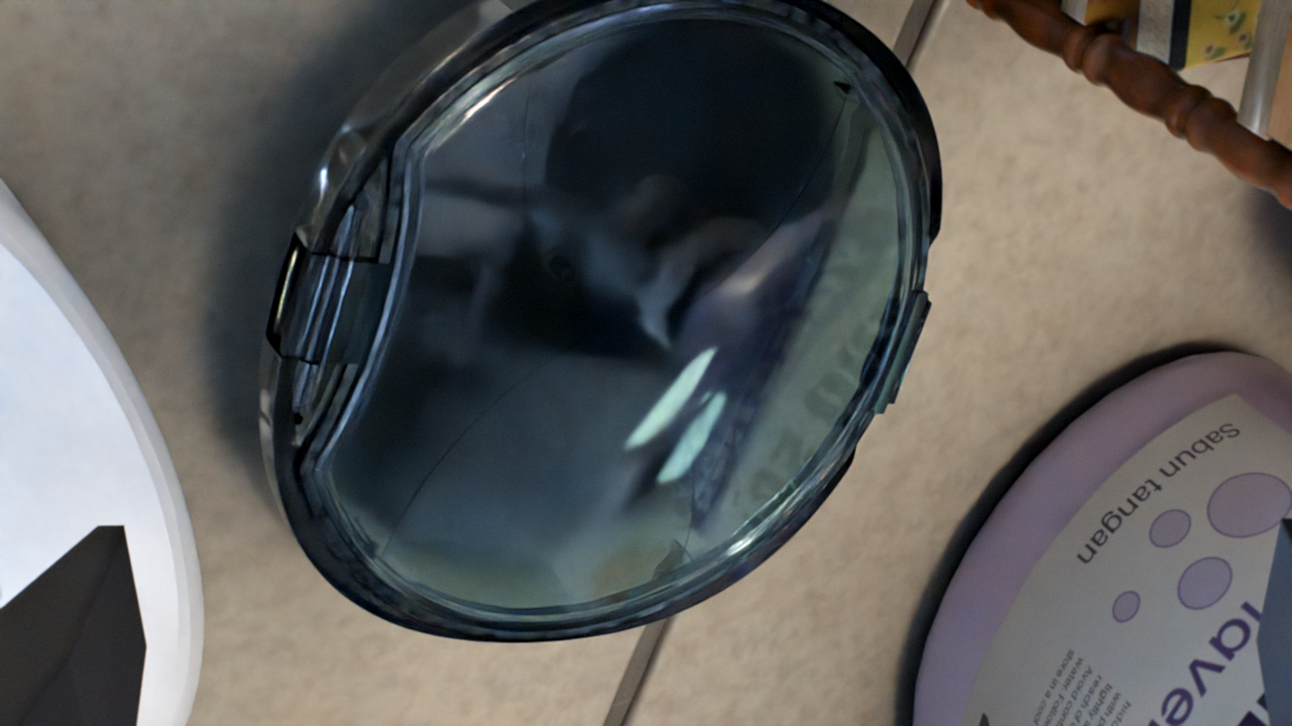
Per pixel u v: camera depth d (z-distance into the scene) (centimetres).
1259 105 23.0
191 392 26.4
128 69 24.4
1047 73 30.0
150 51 24.5
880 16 28.4
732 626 31.7
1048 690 31.1
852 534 32.0
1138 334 32.8
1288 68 22.6
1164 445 31.5
